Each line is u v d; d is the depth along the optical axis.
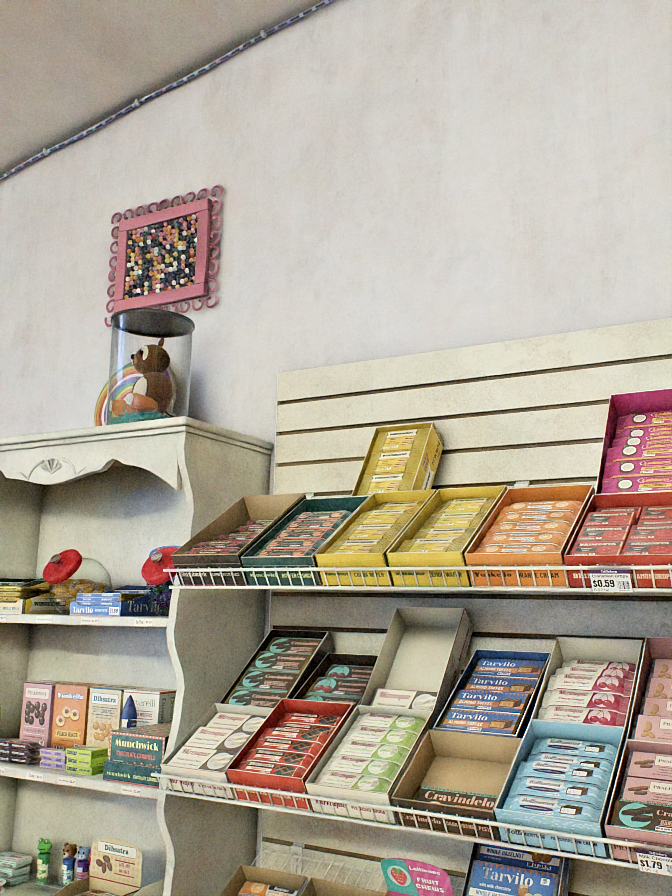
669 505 1.463
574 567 1.336
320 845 1.889
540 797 1.342
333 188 2.189
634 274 1.773
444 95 2.071
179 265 2.389
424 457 1.807
